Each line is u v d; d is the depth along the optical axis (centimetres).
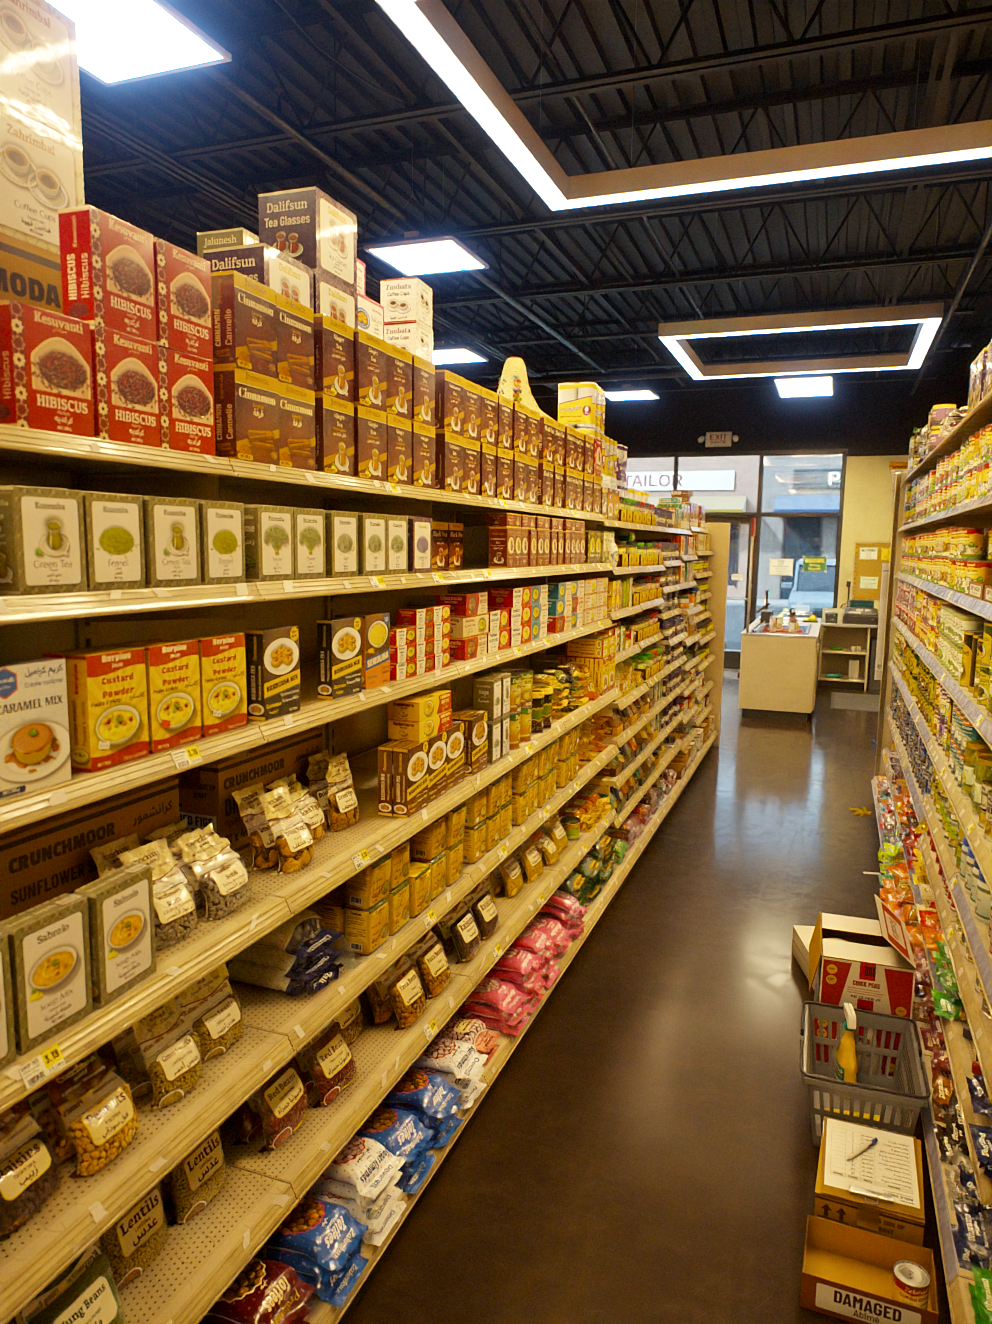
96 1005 126.9
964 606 271.6
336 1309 183.6
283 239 213.8
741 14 423.9
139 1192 133.0
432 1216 227.4
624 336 845.8
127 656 134.1
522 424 306.1
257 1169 178.8
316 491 220.5
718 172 394.2
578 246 758.9
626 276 810.2
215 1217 165.9
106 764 131.4
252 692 168.1
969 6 421.5
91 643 177.0
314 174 604.7
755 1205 232.7
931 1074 266.1
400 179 621.3
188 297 149.7
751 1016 326.7
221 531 152.4
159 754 140.5
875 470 1157.5
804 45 352.5
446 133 441.1
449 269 593.8
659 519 553.8
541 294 708.3
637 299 914.6
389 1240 203.3
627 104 517.7
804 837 530.4
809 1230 218.4
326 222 214.7
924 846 341.1
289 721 172.8
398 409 221.1
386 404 215.6
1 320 118.6
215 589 150.3
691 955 374.9
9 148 133.6
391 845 204.7
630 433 1261.8
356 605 276.4
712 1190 237.9
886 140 370.2
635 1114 269.3
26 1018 115.1
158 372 144.8
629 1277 209.2
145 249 139.7
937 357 1117.1
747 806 592.6
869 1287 206.8
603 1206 231.6
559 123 543.8
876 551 1167.6
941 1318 199.2
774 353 1175.6
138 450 138.5
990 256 601.2
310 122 434.1
